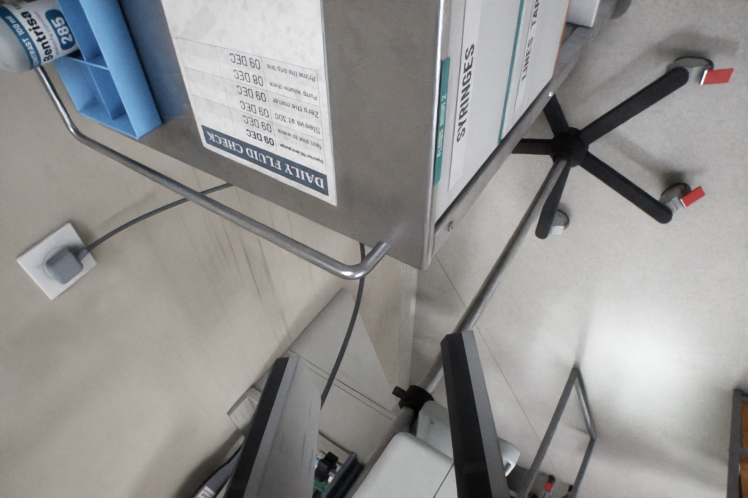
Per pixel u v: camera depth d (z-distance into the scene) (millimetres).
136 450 827
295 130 286
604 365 1532
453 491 377
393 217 288
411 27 192
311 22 220
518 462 2454
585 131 931
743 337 1118
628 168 1038
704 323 1168
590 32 566
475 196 348
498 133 344
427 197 259
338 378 1136
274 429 96
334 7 208
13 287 507
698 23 767
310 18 218
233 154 351
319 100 255
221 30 262
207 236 784
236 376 1045
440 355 627
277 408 102
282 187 342
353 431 1035
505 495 68
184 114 360
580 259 1312
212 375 960
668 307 1213
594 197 1151
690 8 760
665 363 1348
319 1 208
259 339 1069
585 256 1293
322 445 1004
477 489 71
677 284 1148
